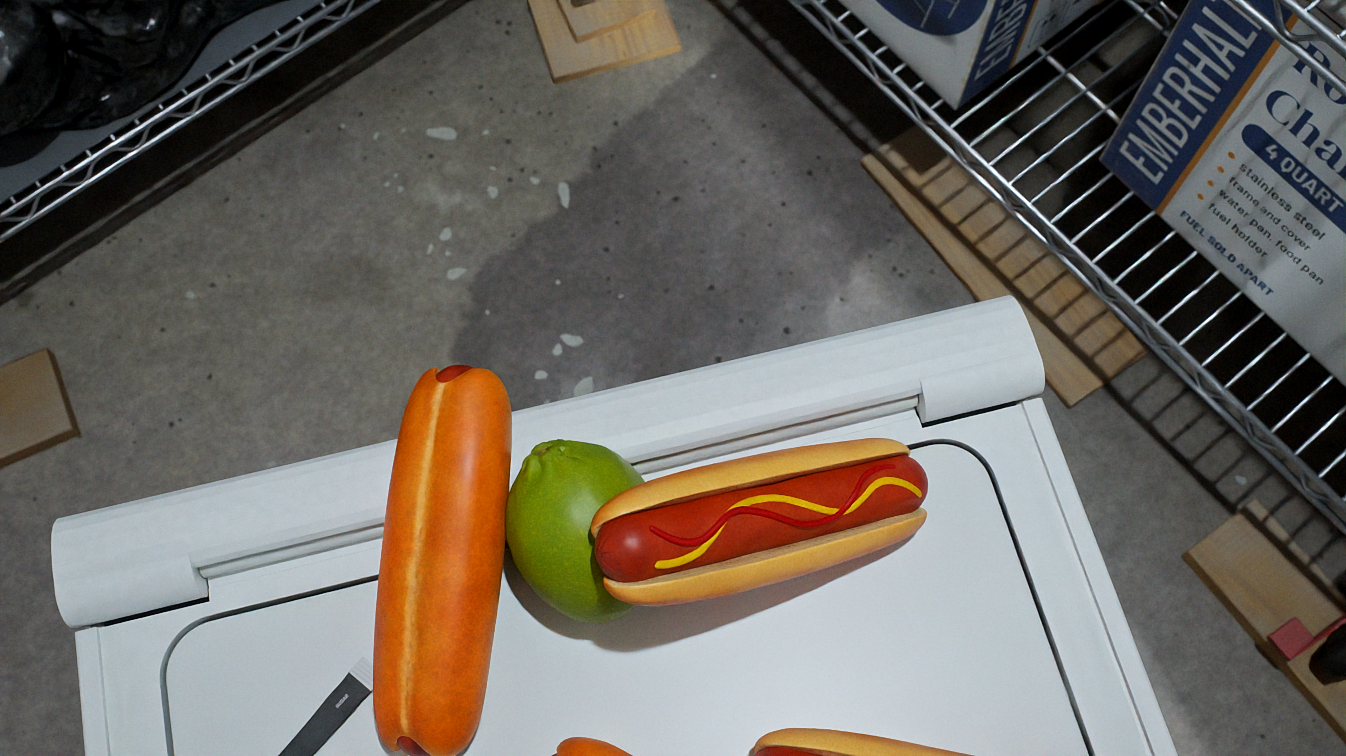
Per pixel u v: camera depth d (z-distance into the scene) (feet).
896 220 4.027
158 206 4.046
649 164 4.100
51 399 3.745
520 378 3.835
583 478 1.578
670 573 1.532
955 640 1.710
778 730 1.600
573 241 4.001
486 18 4.303
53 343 3.876
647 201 4.052
